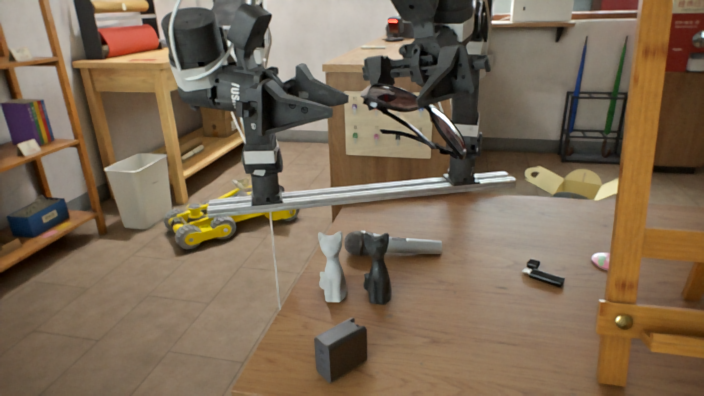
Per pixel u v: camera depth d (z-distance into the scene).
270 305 1.997
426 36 0.598
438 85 0.552
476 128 1.046
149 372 1.653
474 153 1.116
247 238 2.562
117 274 2.253
